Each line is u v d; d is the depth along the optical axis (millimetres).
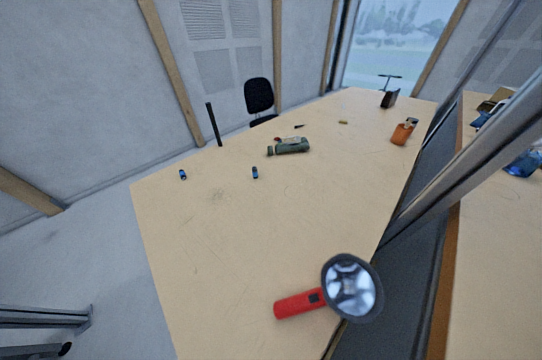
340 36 3511
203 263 410
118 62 1307
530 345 185
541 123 213
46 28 972
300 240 453
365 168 685
